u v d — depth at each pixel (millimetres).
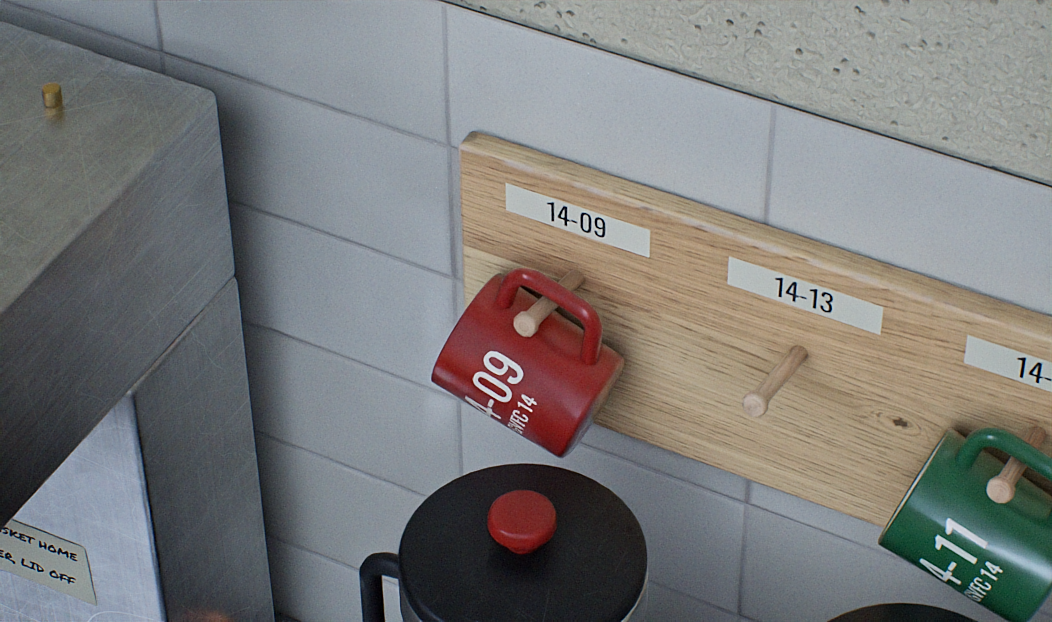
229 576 1892
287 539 2017
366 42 1645
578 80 1579
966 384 1546
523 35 1578
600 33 1549
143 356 1674
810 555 1742
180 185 1648
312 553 2015
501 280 1649
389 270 1768
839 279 1543
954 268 1528
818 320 1572
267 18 1674
